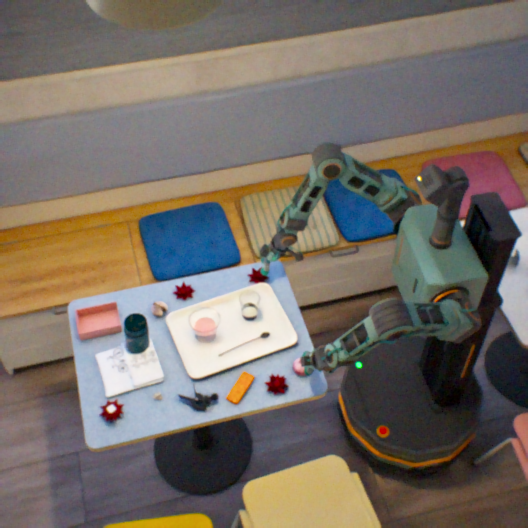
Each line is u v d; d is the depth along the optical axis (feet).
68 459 10.750
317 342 11.969
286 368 8.790
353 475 9.035
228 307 9.312
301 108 11.086
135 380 8.620
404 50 11.064
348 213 11.445
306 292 11.888
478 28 11.133
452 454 10.188
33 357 11.317
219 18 9.934
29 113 10.224
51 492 10.459
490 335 12.073
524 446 9.231
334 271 11.678
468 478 10.609
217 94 10.621
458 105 11.820
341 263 11.577
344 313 12.318
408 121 11.776
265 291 9.460
